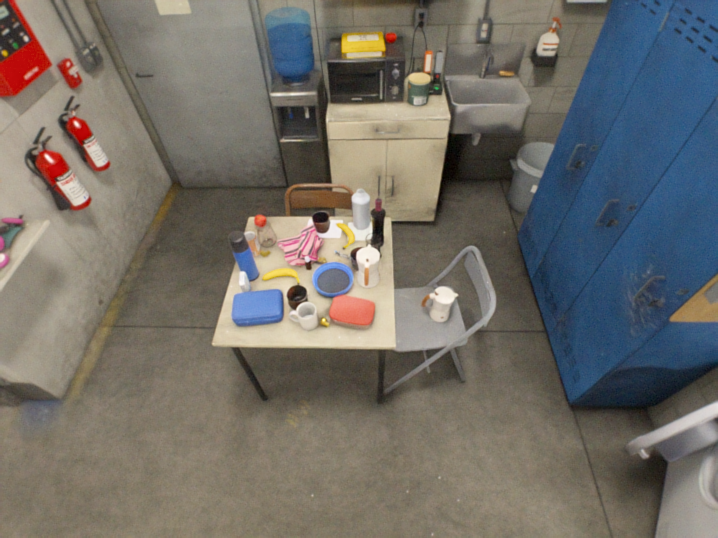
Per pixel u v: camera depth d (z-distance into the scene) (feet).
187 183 10.980
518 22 7.790
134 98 9.357
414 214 9.465
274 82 8.207
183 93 8.896
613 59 5.341
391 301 5.471
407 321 6.330
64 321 7.291
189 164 10.463
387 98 7.837
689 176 4.040
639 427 6.522
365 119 7.637
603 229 5.625
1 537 5.809
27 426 6.911
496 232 9.562
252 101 9.004
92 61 7.735
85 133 7.261
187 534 5.795
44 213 6.820
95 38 8.019
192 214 10.402
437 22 7.858
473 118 8.020
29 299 6.517
